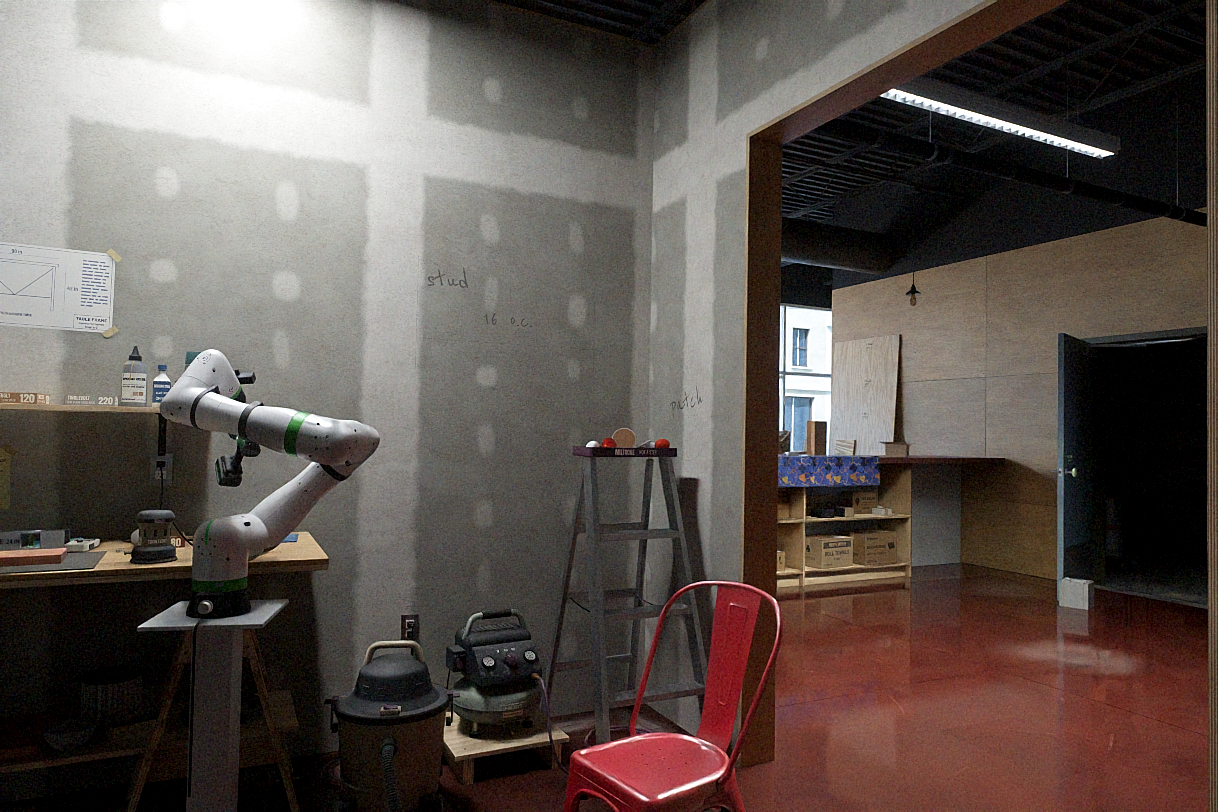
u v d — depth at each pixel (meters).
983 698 3.782
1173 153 6.256
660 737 2.112
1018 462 7.392
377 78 3.139
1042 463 7.175
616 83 3.624
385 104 3.151
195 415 2.059
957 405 8.027
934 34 2.225
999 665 4.341
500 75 3.372
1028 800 2.719
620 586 3.589
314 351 3.015
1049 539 7.093
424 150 3.219
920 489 7.683
